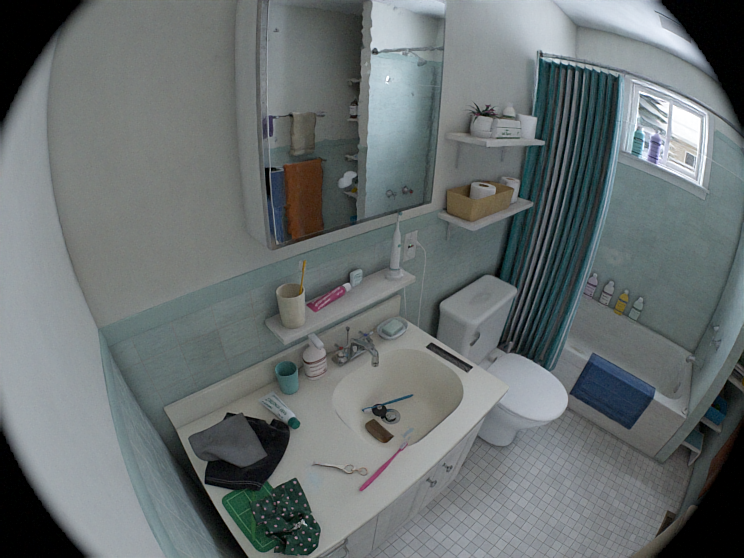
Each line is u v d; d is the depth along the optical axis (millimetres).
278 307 914
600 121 1221
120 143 479
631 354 1975
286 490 673
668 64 1140
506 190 1340
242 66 541
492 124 1078
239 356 883
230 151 649
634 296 1941
